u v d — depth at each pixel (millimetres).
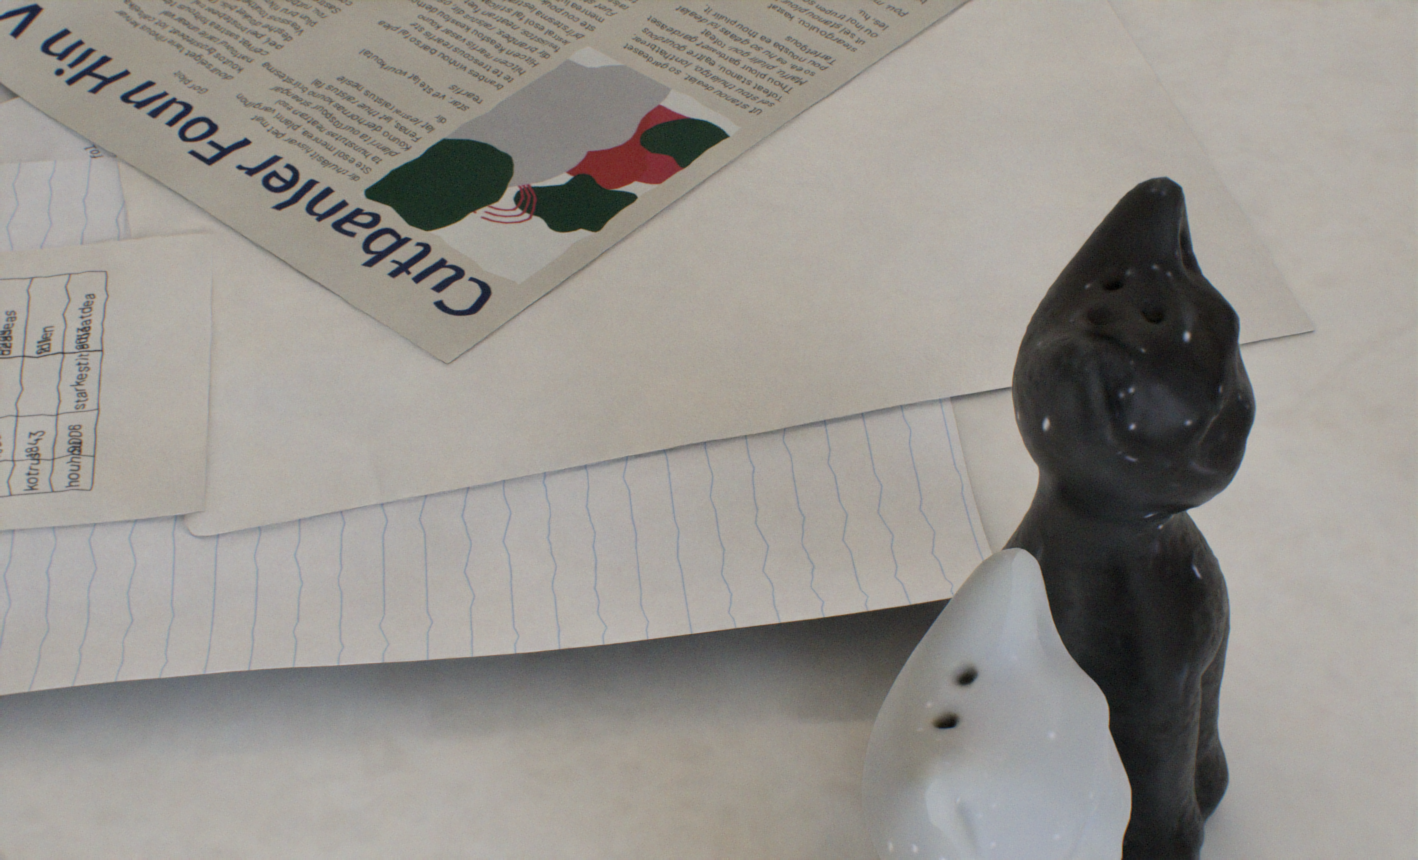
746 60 585
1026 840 320
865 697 463
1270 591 479
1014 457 503
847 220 547
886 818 319
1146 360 366
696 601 472
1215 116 574
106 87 580
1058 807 320
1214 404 368
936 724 325
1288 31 595
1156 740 411
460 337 523
